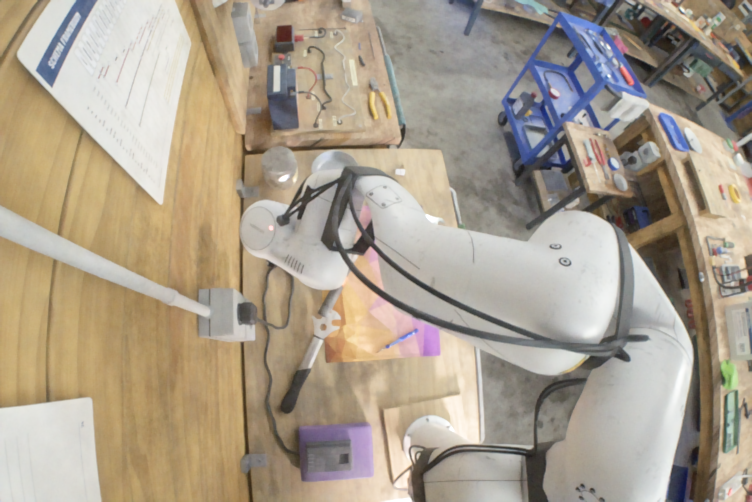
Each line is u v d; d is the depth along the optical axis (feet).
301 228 1.165
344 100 2.617
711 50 3.877
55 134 0.576
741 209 2.773
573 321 0.487
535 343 0.476
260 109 2.649
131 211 0.954
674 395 0.457
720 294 2.469
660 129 2.943
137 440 0.905
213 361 1.751
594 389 0.596
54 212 0.605
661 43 6.130
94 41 0.615
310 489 2.177
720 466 2.112
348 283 2.436
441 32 6.556
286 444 2.237
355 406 2.283
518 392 5.055
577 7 6.092
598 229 0.580
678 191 2.876
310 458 1.995
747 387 2.274
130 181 0.938
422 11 6.722
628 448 0.434
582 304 0.485
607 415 0.509
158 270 1.157
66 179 0.637
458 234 0.728
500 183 5.746
